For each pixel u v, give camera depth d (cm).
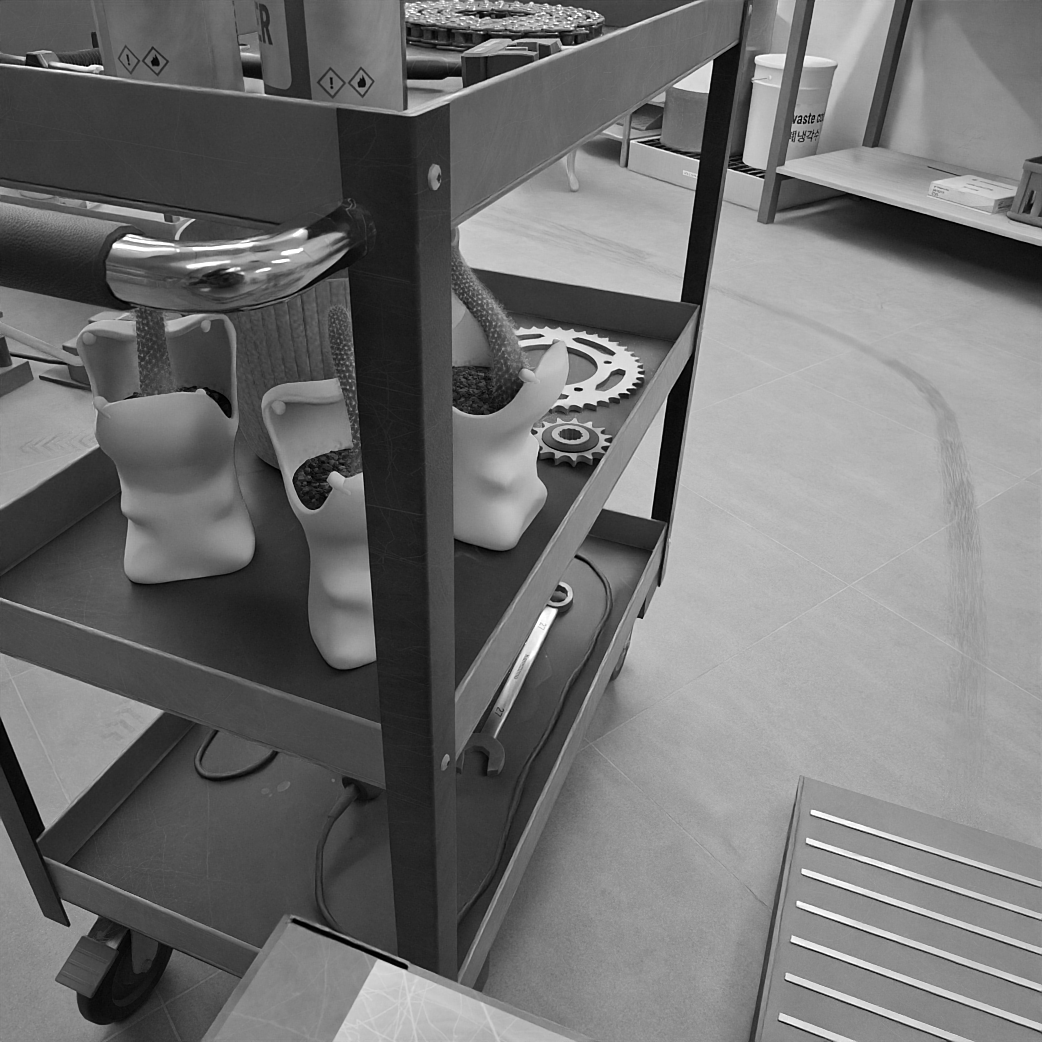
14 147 41.7
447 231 38.7
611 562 129.6
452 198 39.3
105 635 60.0
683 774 124.2
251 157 37.5
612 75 56.4
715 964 102.3
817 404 216.4
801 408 214.4
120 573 73.1
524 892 108.9
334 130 35.5
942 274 295.0
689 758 126.6
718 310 263.3
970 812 120.6
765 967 98.1
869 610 154.2
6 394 207.5
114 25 42.1
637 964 102.0
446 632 50.3
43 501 75.1
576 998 98.7
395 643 49.0
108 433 63.1
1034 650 147.3
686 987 100.1
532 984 99.8
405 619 47.8
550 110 47.9
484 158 41.5
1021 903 104.9
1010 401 221.0
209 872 87.3
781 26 373.2
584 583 125.5
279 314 71.6
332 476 55.1
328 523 57.5
